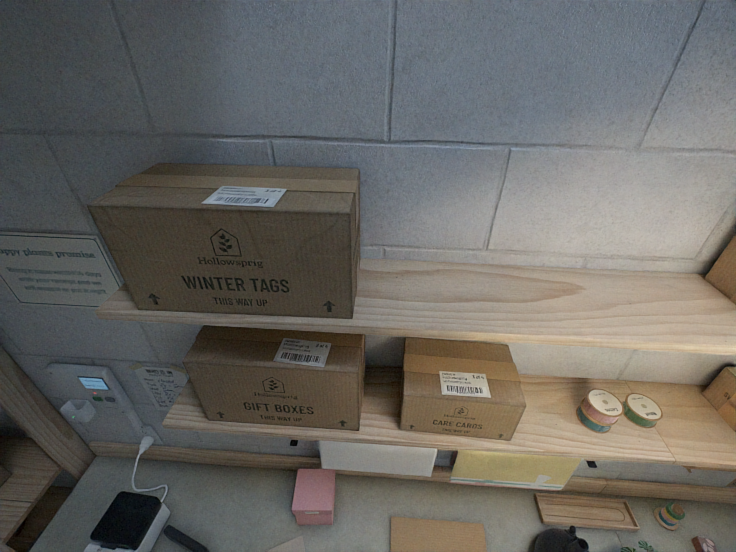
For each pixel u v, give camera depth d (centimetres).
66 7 50.5
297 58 52.3
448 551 104.4
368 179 62.4
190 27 50.9
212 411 75.0
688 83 50.9
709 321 57.2
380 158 60.1
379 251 71.0
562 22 47.7
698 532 110.0
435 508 114.6
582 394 84.2
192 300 55.7
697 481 114.2
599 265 69.5
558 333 54.5
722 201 60.5
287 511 113.3
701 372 85.0
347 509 114.0
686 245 65.8
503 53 50.2
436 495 117.8
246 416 75.2
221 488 118.7
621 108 53.3
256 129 58.6
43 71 55.6
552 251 68.4
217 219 47.0
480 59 50.8
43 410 109.4
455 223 66.3
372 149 59.3
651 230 64.5
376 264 69.8
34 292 83.6
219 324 57.2
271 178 55.0
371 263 70.1
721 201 60.5
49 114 59.5
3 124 61.0
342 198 49.2
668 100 52.3
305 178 55.6
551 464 86.6
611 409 74.2
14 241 75.1
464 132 56.8
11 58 54.8
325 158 60.7
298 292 53.8
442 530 107.8
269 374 66.4
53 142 62.3
